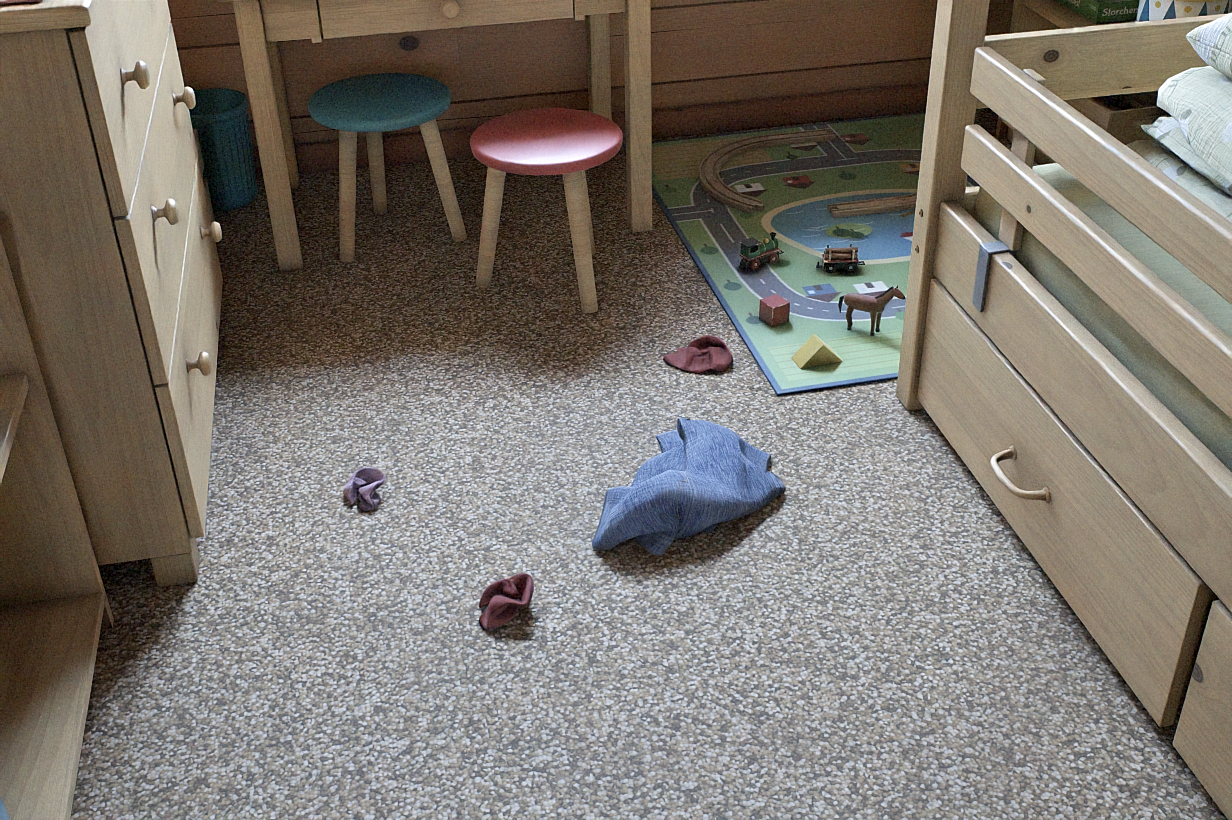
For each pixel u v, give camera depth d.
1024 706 1.663
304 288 2.621
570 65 3.089
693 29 3.103
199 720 1.674
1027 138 1.730
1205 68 1.804
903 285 2.565
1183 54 1.981
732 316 2.480
